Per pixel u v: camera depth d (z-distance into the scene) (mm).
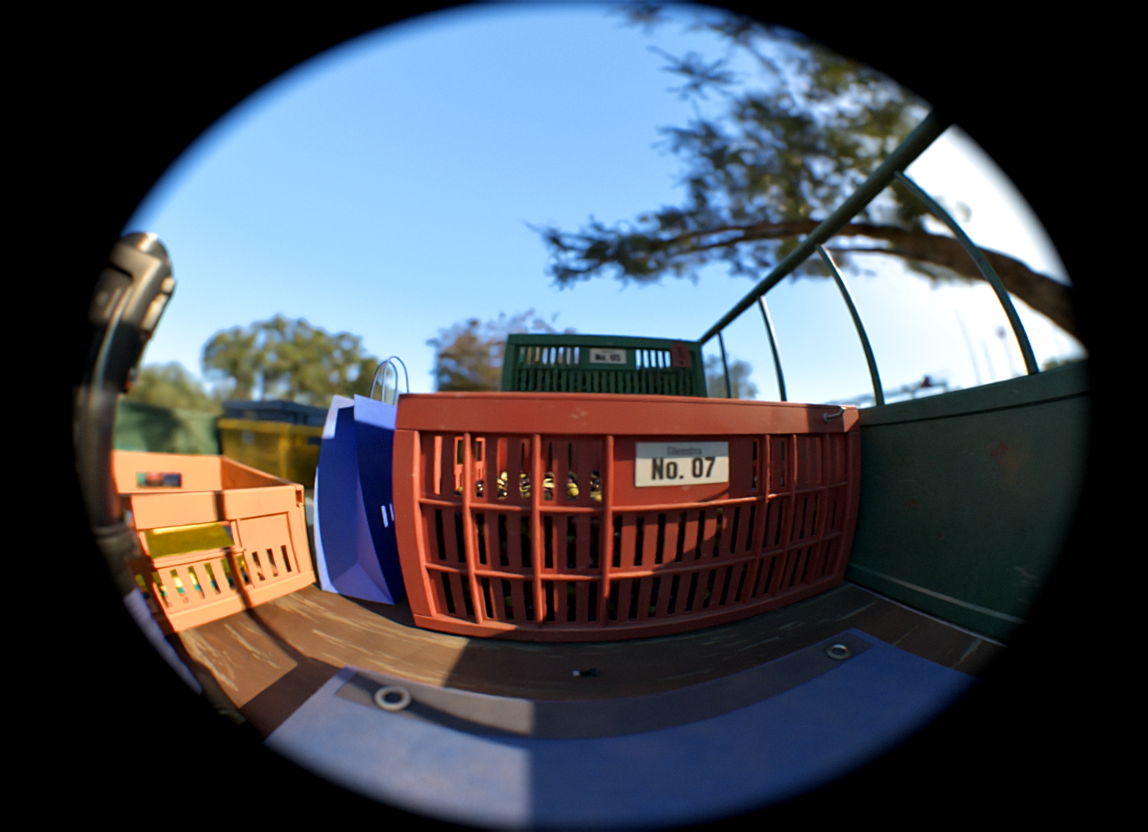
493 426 211
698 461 224
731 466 226
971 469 90
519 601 193
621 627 186
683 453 224
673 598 209
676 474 221
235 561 98
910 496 160
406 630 165
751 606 193
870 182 109
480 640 176
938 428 136
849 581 204
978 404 86
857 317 237
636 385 650
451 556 197
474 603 183
